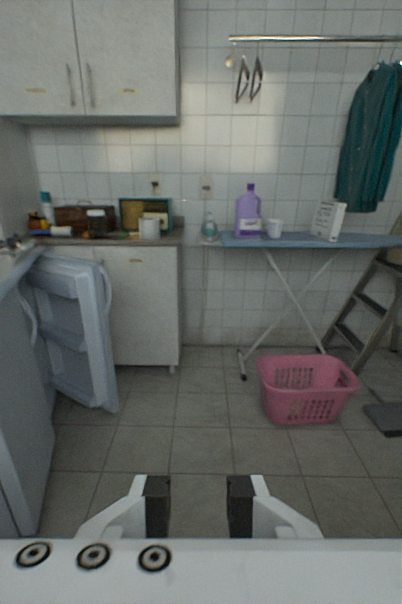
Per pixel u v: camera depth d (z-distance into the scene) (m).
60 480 1.404
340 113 1.845
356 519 1.253
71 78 1.531
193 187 2.032
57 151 1.957
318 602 0.067
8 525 1.104
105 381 1.675
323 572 0.074
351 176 1.742
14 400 1.070
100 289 1.435
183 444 1.596
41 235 1.826
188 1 1.644
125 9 1.418
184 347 2.494
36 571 0.074
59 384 1.868
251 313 2.410
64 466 1.471
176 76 1.585
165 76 1.521
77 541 0.084
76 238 1.748
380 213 2.080
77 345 1.704
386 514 1.273
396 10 1.645
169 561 0.077
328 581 0.071
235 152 1.942
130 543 0.083
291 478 1.421
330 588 0.070
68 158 1.972
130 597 0.068
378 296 2.332
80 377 1.814
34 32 1.458
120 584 0.071
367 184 1.561
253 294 2.343
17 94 1.563
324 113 1.846
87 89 1.549
